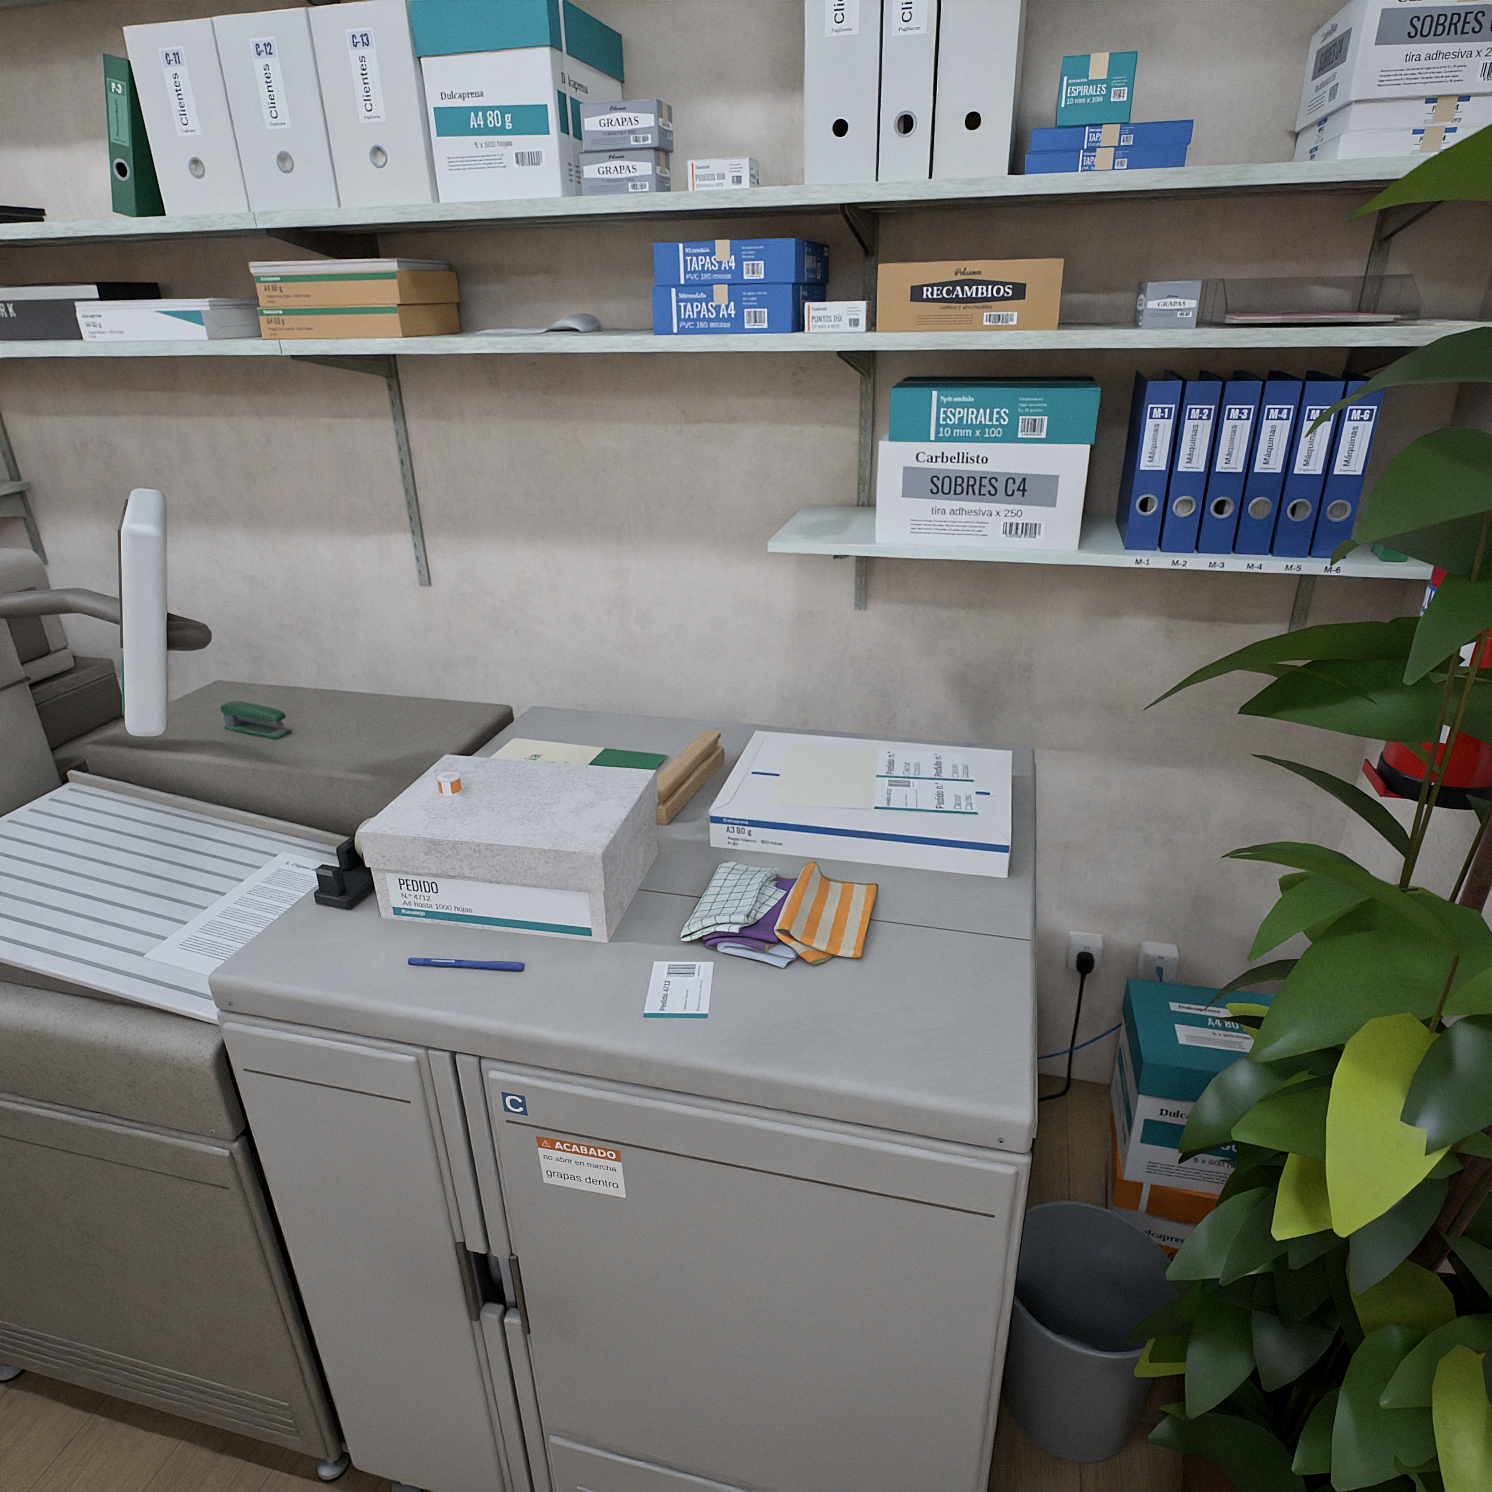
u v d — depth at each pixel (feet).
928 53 4.696
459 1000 3.781
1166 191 4.903
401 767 5.531
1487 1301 4.373
